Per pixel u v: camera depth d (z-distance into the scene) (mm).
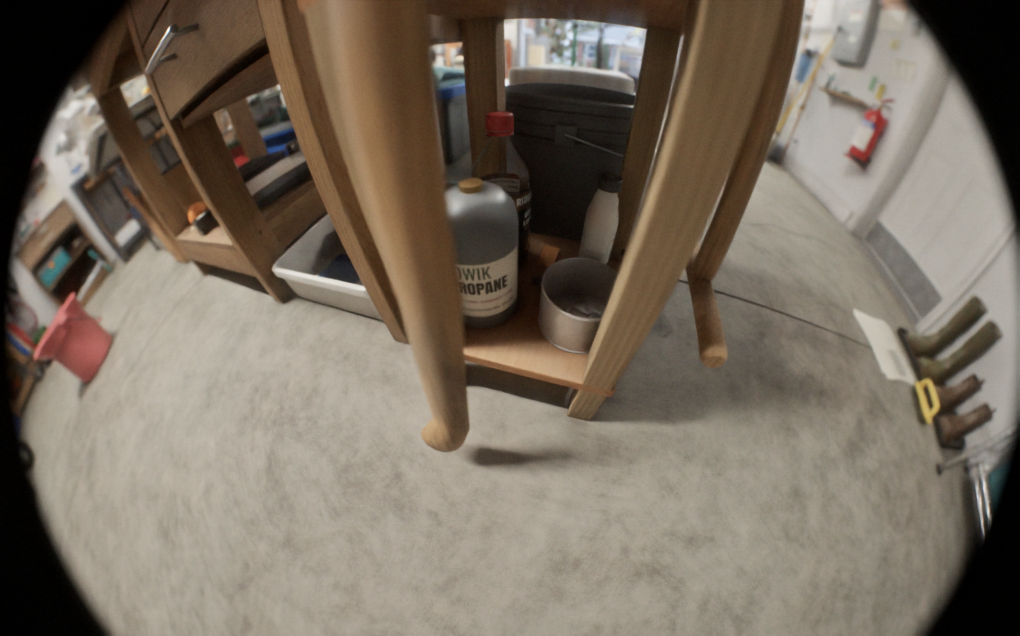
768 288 619
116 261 1076
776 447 365
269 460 354
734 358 484
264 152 764
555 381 344
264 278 504
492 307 344
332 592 246
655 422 414
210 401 405
